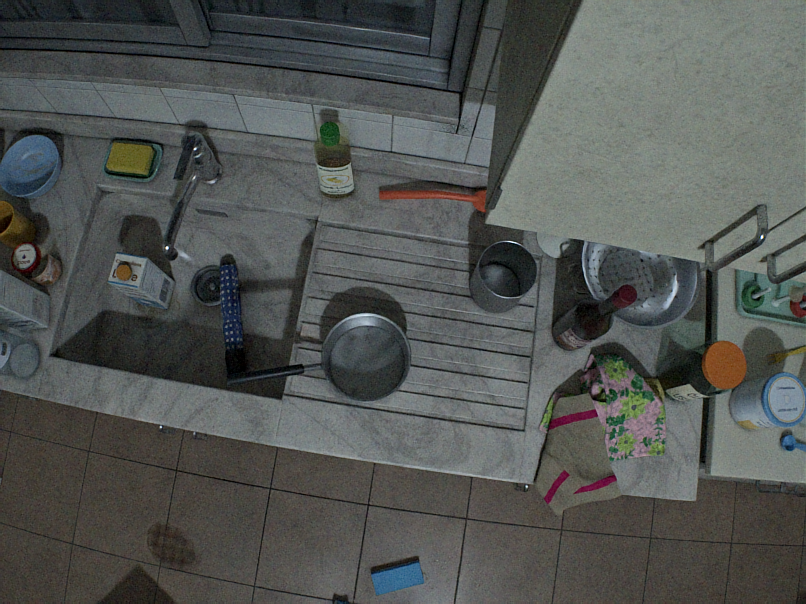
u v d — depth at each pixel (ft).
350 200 3.996
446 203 4.025
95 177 3.950
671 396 3.667
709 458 3.655
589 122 1.430
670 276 3.856
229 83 3.369
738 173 1.516
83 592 5.815
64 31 3.262
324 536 6.142
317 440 3.596
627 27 1.085
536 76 1.430
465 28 2.873
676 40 1.089
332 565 6.070
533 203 1.928
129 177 3.885
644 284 3.907
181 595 5.891
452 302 3.858
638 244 2.106
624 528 6.307
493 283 3.891
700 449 3.864
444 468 3.593
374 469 6.351
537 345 3.812
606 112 1.376
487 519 6.272
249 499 6.194
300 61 3.353
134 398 3.594
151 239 4.505
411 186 4.044
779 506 6.431
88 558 5.915
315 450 3.581
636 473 3.637
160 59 3.395
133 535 6.016
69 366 3.617
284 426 3.606
